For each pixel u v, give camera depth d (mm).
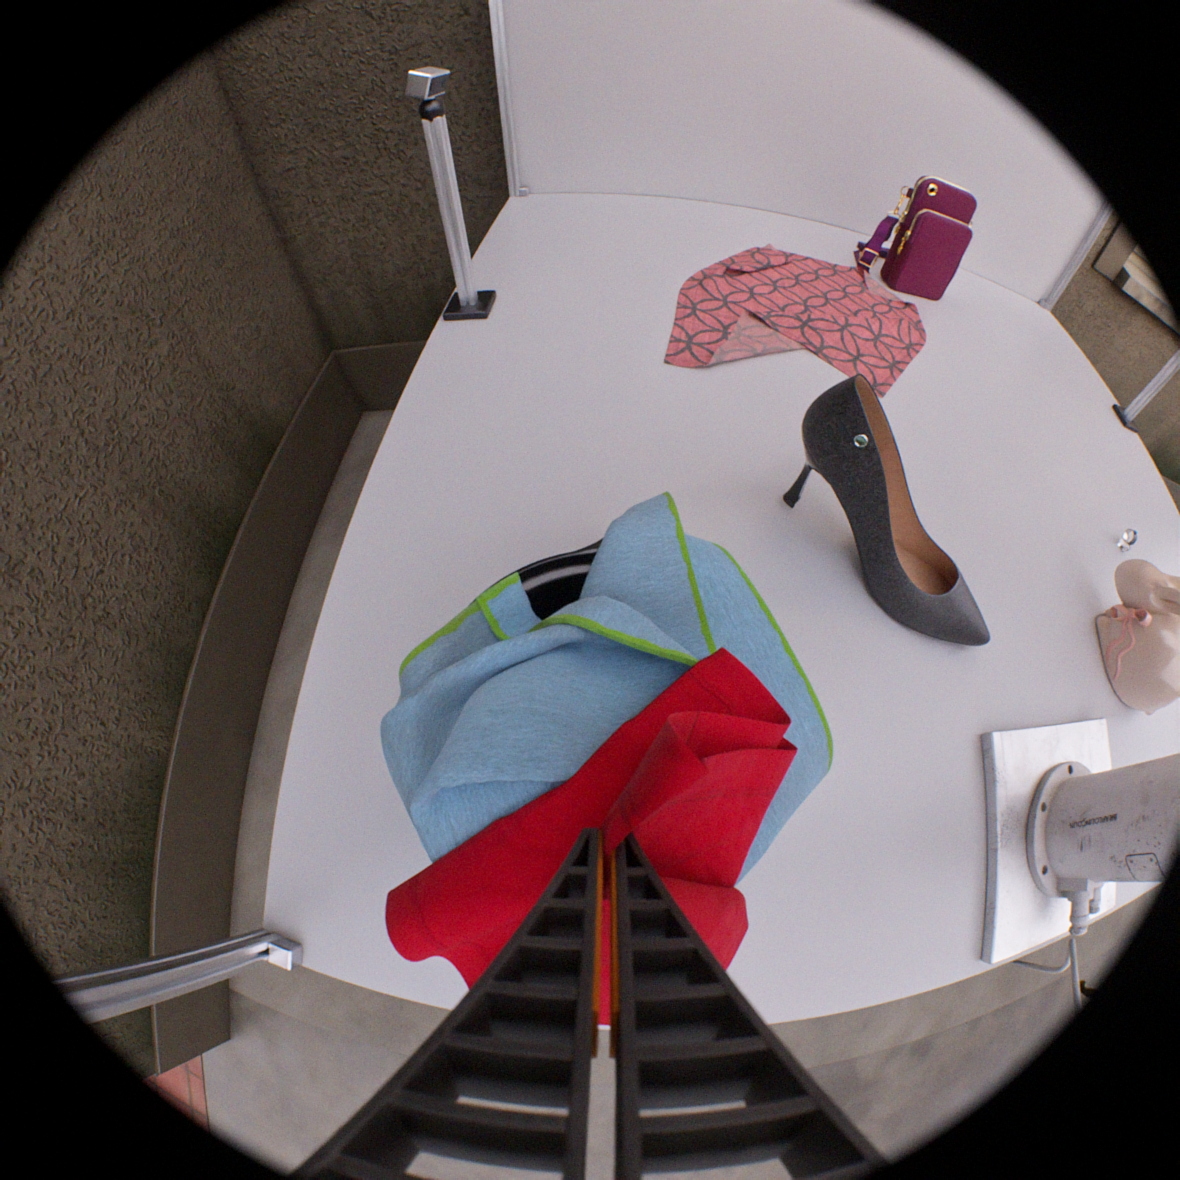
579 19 412
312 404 1156
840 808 283
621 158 670
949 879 248
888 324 516
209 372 757
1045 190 435
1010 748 273
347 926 253
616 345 494
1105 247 492
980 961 211
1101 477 426
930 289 573
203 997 601
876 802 282
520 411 449
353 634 349
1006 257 621
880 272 601
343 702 325
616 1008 52
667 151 645
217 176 571
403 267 982
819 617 347
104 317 455
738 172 661
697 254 608
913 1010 646
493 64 531
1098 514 395
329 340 1186
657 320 518
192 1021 537
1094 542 375
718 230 658
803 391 462
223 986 677
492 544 382
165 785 679
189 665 788
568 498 400
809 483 405
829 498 397
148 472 645
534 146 655
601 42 452
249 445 938
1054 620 334
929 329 546
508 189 800
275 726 1002
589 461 417
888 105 442
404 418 452
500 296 552
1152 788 142
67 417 437
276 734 994
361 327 1151
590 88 539
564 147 656
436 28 446
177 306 615
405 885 179
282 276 907
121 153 330
